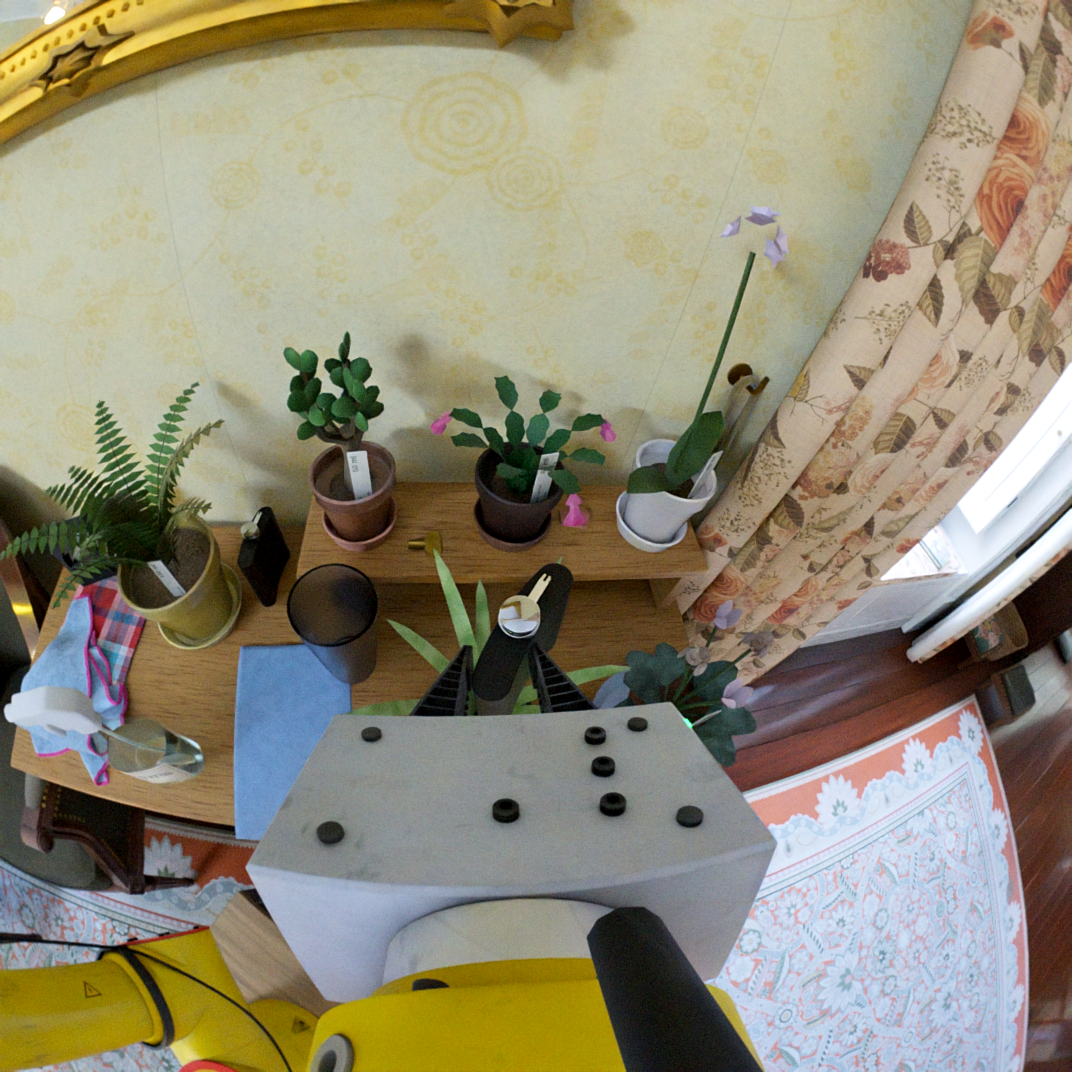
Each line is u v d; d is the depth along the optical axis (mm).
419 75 231
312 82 214
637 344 480
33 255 218
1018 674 1393
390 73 224
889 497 481
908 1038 541
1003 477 1103
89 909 559
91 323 314
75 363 341
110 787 339
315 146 262
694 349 491
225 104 203
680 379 526
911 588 1313
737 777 1215
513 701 289
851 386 359
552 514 568
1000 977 584
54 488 303
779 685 1432
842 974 780
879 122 245
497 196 332
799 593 664
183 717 424
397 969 56
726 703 327
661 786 97
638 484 436
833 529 532
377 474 470
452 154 294
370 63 213
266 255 332
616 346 481
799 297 433
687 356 498
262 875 63
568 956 54
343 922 66
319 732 458
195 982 213
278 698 469
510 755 113
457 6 158
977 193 182
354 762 106
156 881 596
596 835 82
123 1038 100
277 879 63
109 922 566
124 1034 104
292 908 65
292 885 64
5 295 229
